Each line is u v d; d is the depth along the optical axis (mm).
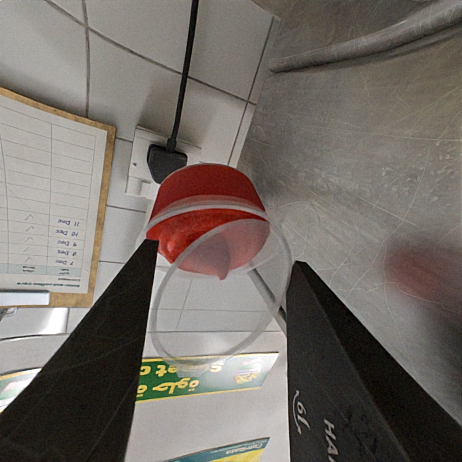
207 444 827
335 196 162
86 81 314
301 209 190
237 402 771
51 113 309
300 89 215
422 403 71
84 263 406
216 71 348
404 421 65
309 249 176
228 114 377
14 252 369
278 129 237
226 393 732
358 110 157
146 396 627
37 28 291
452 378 102
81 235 384
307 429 87
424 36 143
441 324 105
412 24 142
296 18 240
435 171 114
